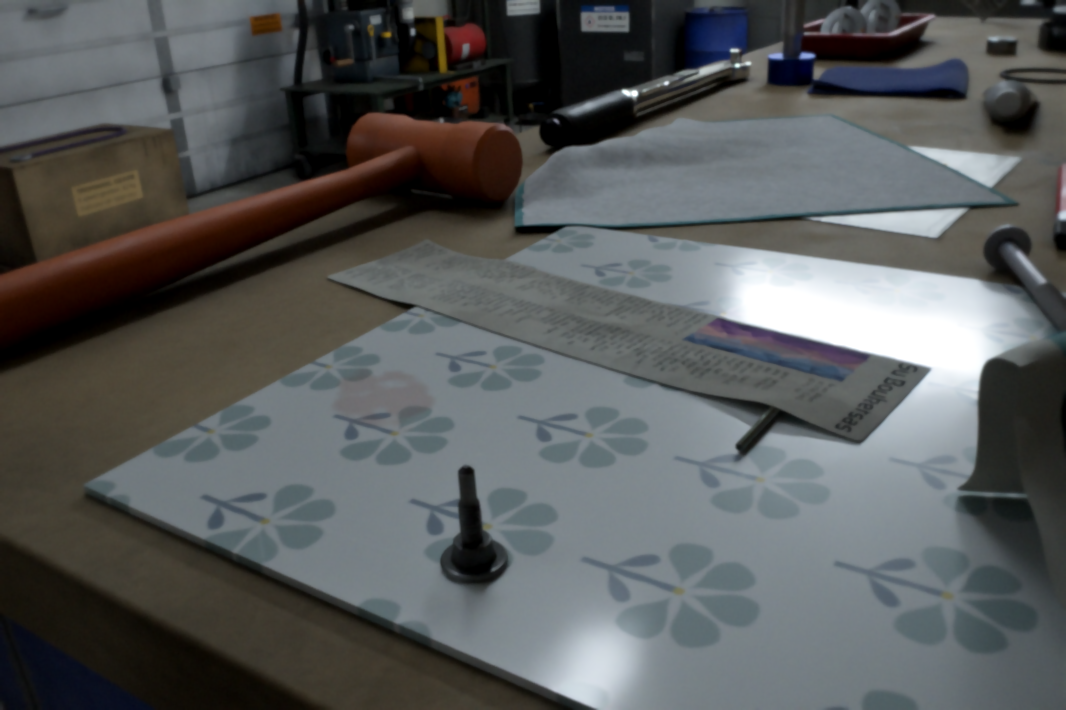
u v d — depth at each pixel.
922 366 0.326
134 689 0.251
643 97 0.780
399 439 0.298
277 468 0.285
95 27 3.770
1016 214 0.497
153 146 3.272
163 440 0.311
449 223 0.530
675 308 0.387
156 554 0.252
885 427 0.290
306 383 0.340
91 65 3.788
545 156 0.676
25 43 3.538
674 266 0.436
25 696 0.401
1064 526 0.205
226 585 0.239
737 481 0.266
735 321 0.371
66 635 0.264
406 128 0.572
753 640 0.207
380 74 4.386
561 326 0.375
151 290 0.431
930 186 0.547
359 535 0.251
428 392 0.328
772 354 0.341
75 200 3.058
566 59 5.388
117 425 0.323
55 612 0.262
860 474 0.266
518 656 0.206
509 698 0.199
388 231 0.522
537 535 0.247
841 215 0.506
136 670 0.245
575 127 0.685
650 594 0.223
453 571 0.232
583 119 0.694
